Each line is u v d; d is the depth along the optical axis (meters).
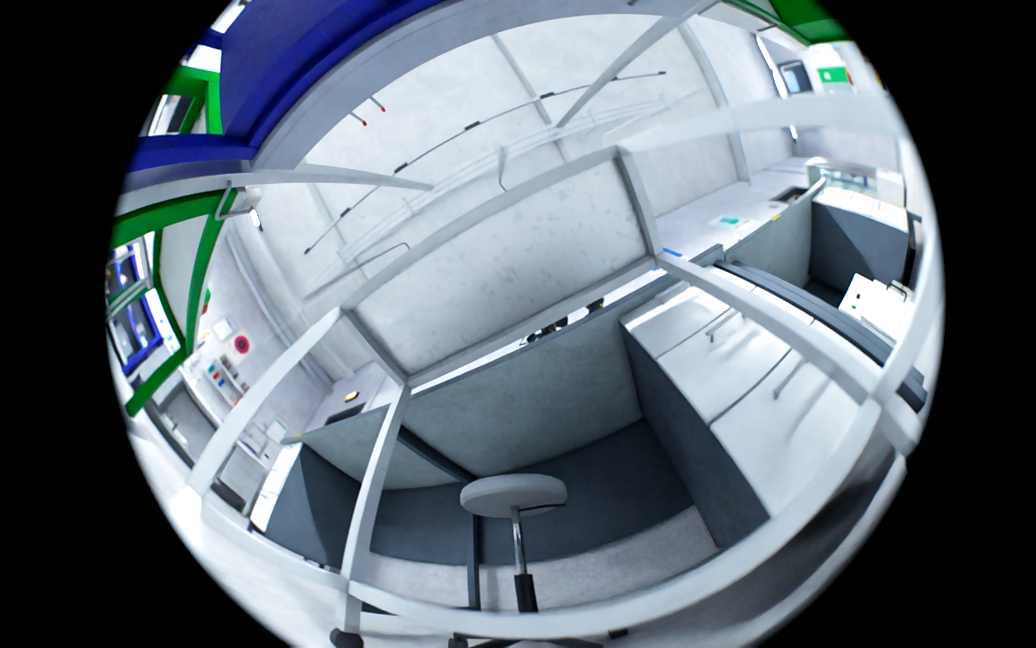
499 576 0.548
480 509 0.522
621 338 0.756
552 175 0.528
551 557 0.572
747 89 2.108
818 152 1.837
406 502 1.021
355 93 0.367
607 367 0.803
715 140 2.696
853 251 0.388
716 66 1.976
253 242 2.395
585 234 0.636
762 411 0.253
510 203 0.546
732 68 1.924
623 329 0.702
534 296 0.695
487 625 0.087
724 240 1.869
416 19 0.226
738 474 0.216
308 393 3.040
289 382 2.720
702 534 0.405
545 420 0.887
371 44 0.235
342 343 3.482
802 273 0.810
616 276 0.669
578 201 0.596
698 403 0.357
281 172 0.418
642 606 0.072
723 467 0.270
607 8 0.322
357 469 1.011
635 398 0.911
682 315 0.572
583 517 0.696
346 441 0.874
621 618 0.066
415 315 0.675
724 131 0.201
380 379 2.888
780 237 0.679
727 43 1.603
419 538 0.771
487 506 0.511
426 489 1.089
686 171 2.939
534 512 0.574
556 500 0.534
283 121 0.258
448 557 0.651
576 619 0.081
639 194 0.565
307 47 0.137
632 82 2.296
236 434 0.146
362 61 0.269
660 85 2.299
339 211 2.624
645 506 0.621
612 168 0.565
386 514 0.948
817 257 0.704
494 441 0.917
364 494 0.346
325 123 0.393
